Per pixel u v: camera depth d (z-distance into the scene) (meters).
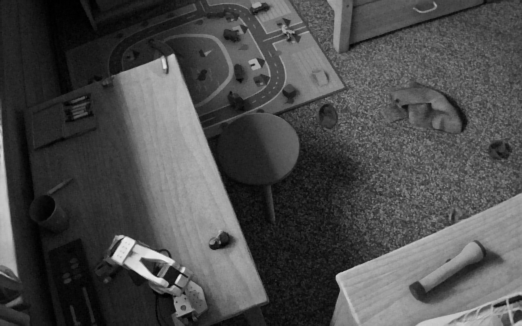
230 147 1.588
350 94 2.012
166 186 1.246
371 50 2.114
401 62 2.070
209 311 1.086
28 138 1.359
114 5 2.294
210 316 1.081
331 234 1.735
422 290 0.803
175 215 1.205
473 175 1.791
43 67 1.901
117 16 2.295
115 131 1.341
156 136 1.321
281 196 1.822
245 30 2.223
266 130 1.607
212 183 1.238
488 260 0.843
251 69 2.110
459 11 2.192
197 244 1.165
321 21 2.219
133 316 1.094
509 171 1.784
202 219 1.194
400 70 2.050
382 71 2.055
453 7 2.122
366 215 1.756
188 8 2.327
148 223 1.201
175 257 1.154
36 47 1.884
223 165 1.559
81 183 1.272
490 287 0.820
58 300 1.124
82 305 1.098
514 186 1.753
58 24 2.381
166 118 1.346
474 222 0.880
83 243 1.190
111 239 1.189
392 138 1.897
